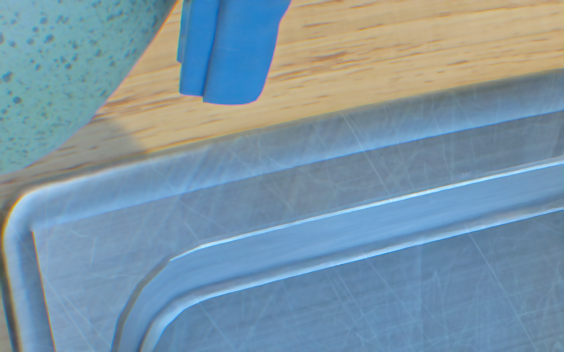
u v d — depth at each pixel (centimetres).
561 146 49.8
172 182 43.7
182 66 12.7
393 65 47.3
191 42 11.9
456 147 48.1
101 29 12.5
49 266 42.0
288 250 55.0
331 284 63.7
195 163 44.0
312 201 45.8
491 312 67.1
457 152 48.1
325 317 63.5
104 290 42.8
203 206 44.2
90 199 42.5
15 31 11.8
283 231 46.8
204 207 44.3
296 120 45.8
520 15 49.4
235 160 44.5
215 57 12.2
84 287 42.5
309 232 49.9
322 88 46.2
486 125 48.6
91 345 42.6
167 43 43.9
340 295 63.8
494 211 65.2
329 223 48.7
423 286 65.6
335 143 46.0
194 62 12.5
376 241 63.6
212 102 13.6
